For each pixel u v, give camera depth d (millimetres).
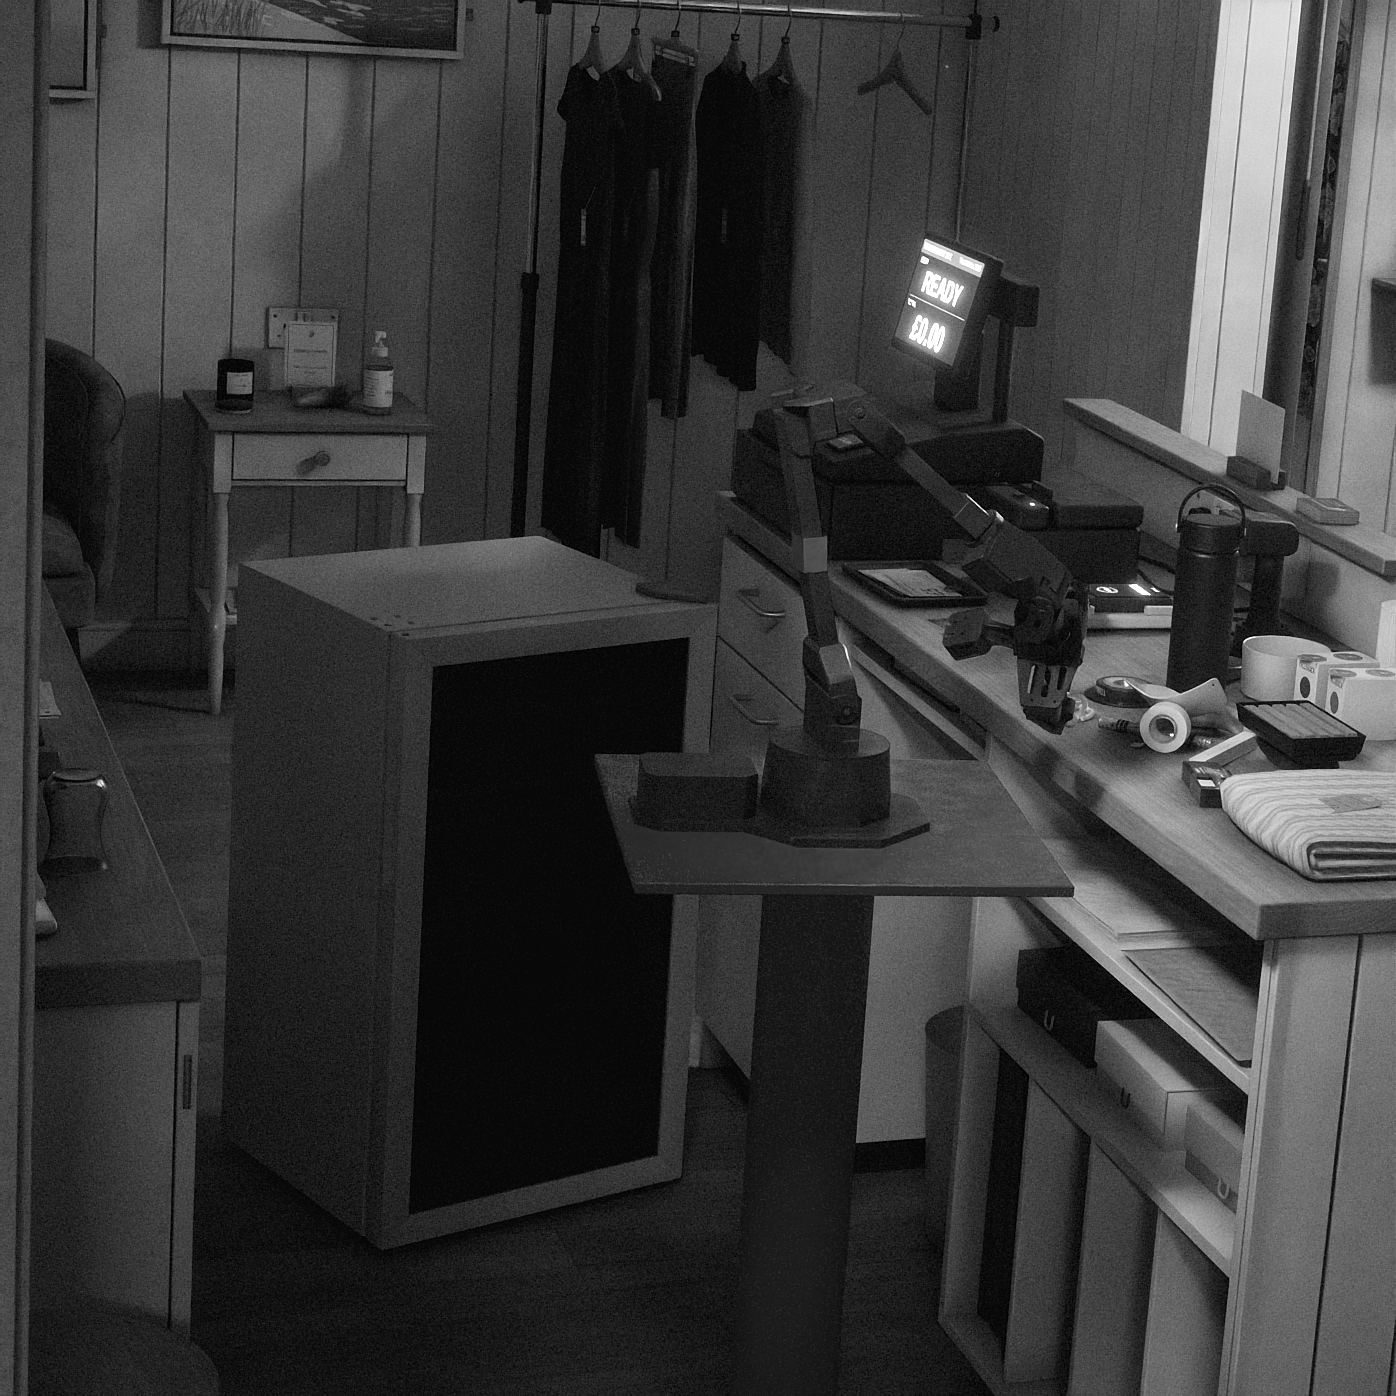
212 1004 5234
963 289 4663
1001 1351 4066
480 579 4541
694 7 6877
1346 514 4355
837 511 4534
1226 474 4624
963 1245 4137
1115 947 3689
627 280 6886
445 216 7110
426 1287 4323
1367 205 7946
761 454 4772
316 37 6888
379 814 4288
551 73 7123
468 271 7158
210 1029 5131
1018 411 7233
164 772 6395
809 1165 3425
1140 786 3601
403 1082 4345
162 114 6839
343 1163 4440
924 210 7519
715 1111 4982
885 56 7397
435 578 4525
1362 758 3789
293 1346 4131
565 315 7039
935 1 7410
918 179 7496
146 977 2889
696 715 4528
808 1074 3401
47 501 6737
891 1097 4709
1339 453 8074
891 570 4486
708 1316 4310
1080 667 4088
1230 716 3806
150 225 6883
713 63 7252
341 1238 4444
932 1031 4607
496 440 7271
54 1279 2933
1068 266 6966
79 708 3619
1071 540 4421
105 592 6636
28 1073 1690
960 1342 4095
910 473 3320
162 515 7035
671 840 3280
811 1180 3429
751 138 6784
